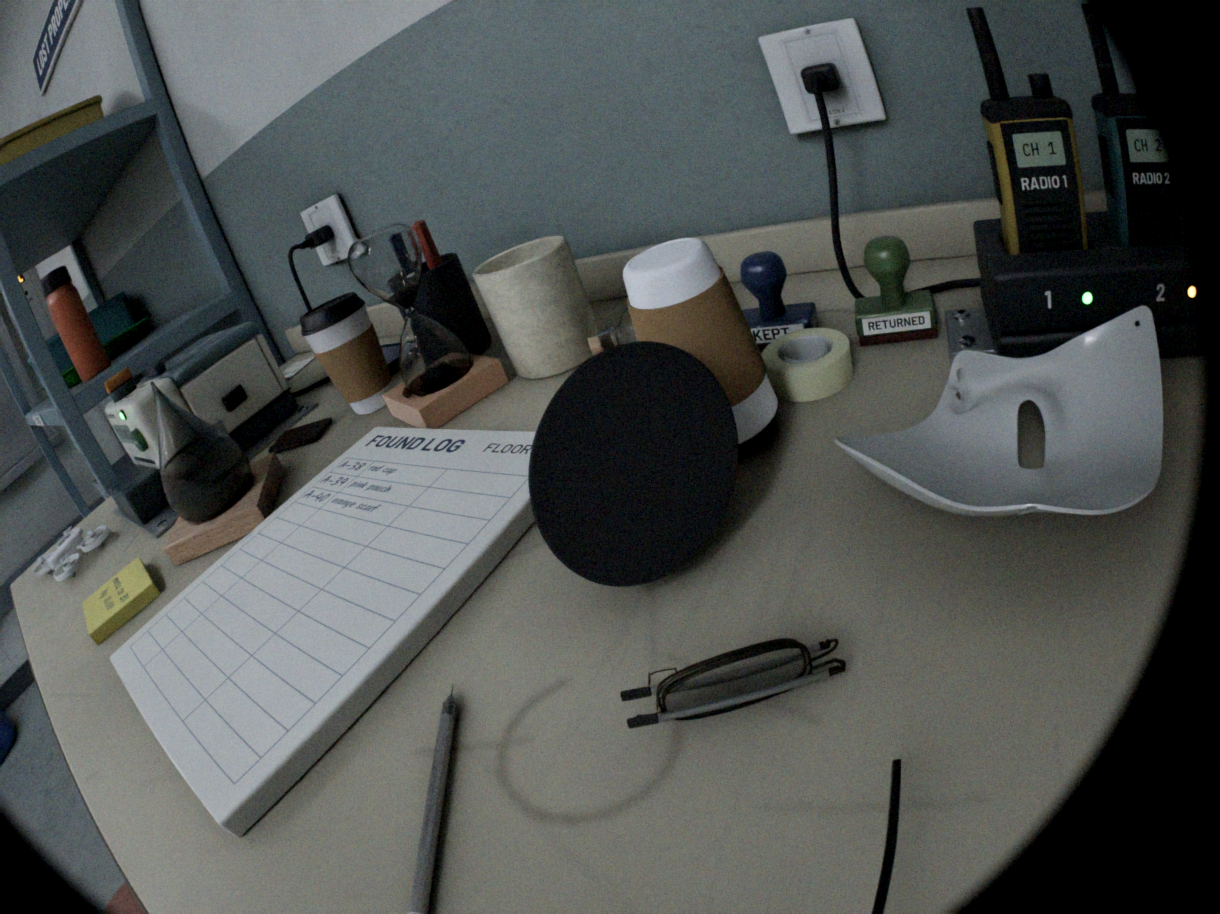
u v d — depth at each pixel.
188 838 0.181
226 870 0.163
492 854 0.158
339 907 0.145
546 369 0.488
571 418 0.246
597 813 0.162
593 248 0.604
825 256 0.467
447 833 0.170
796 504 0.259
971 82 0.331
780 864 0.121
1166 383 0.177
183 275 1.094
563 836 0.157
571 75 0.514
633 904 0.126
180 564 0.432
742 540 0.254
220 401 0.589
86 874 0.784
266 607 0.313
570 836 0.157
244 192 0.850
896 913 0.087
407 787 0.194
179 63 0.778
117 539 0.539
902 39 0.346
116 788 0.213
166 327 0.992
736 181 0.492
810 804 0.135
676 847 0.140
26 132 0.749
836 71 0.366
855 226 0.439
